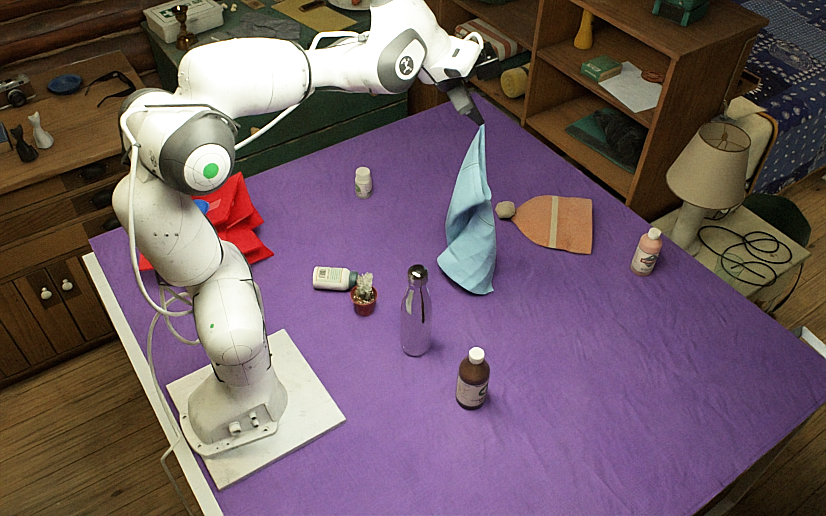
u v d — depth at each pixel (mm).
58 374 2480
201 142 880
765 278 2008
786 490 2190
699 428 1404
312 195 1905
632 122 2197
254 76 940
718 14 1834
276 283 1675
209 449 1336
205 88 912
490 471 1335
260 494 1297
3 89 2136
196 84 912
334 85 1199
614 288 1674
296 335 1564
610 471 1336
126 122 952
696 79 1815
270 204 1877
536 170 1992
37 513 2114
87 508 2129
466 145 2072
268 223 1824
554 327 1587
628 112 1917
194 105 900
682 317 1611
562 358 1526
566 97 2384
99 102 2197
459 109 1236
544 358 1526
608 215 1859
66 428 2326
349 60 1155
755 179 2647
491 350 1540
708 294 1662
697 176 1821
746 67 2732
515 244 1777
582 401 1448
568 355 1532
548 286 1676
